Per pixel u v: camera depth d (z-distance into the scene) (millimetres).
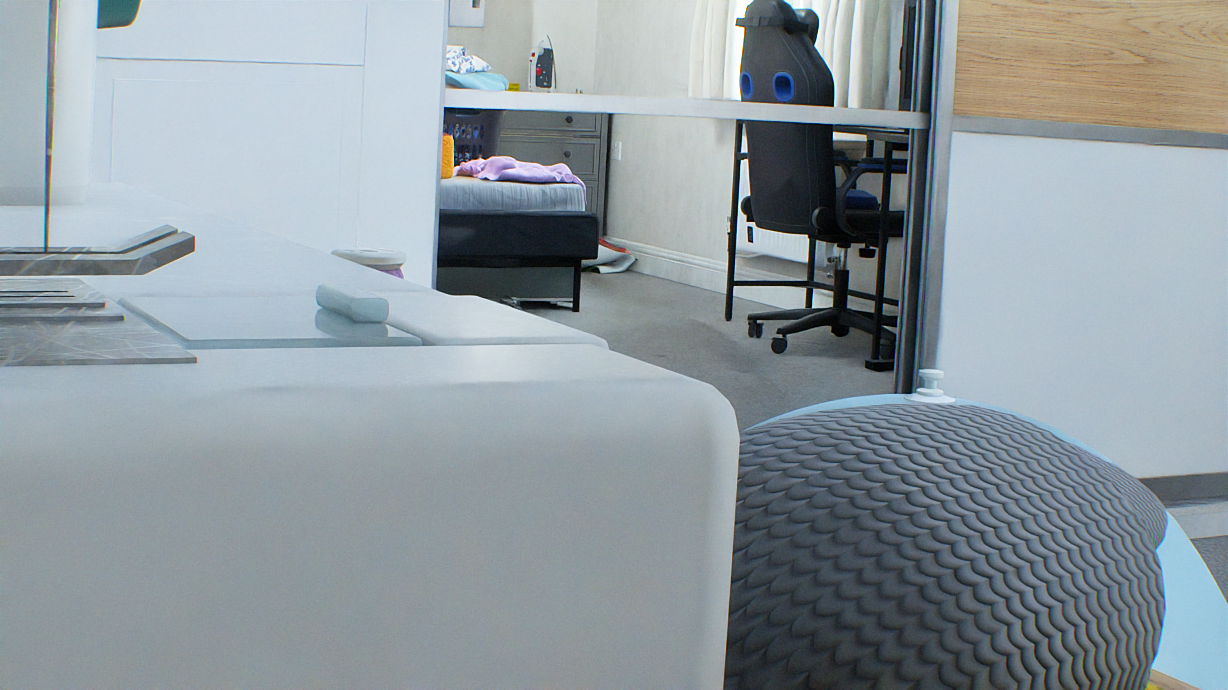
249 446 172
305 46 2672
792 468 254
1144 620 265
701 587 194
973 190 3466
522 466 183
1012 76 3467
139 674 170
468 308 244
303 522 174
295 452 173
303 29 2667
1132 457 3728
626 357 207
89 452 165
